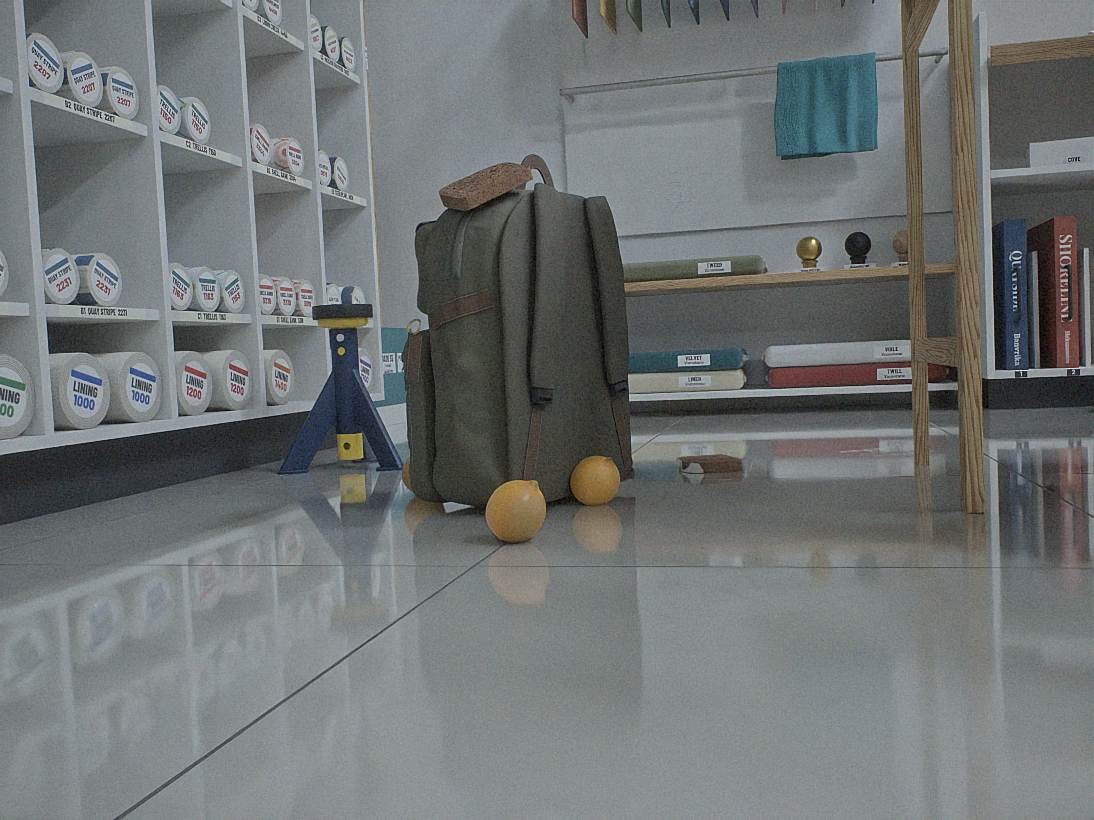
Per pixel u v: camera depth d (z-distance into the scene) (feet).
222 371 6.140
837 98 9.461
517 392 4.012
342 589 2.926
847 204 9.813
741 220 10.054
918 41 4.799
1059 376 8.465
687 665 2.079
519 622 2.474
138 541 3.925
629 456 4.766
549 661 2.150
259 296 6.500
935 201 9.627
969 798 1.425
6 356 4.435
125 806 1.530
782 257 10.035
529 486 3.477
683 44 10.080
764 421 8.435
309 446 6.200
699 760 1.600
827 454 5.786
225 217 6.464
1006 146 9.455
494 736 1.741
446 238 4.126
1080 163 8.182
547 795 1.499
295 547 3.636
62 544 3.939
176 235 6.552
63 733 1.855
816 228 9.943
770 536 3.420
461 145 10.725
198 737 1.803
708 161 10.093
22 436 4.581
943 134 9.575
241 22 6.397
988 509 3.741
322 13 8.290
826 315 9.972
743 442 6.724
